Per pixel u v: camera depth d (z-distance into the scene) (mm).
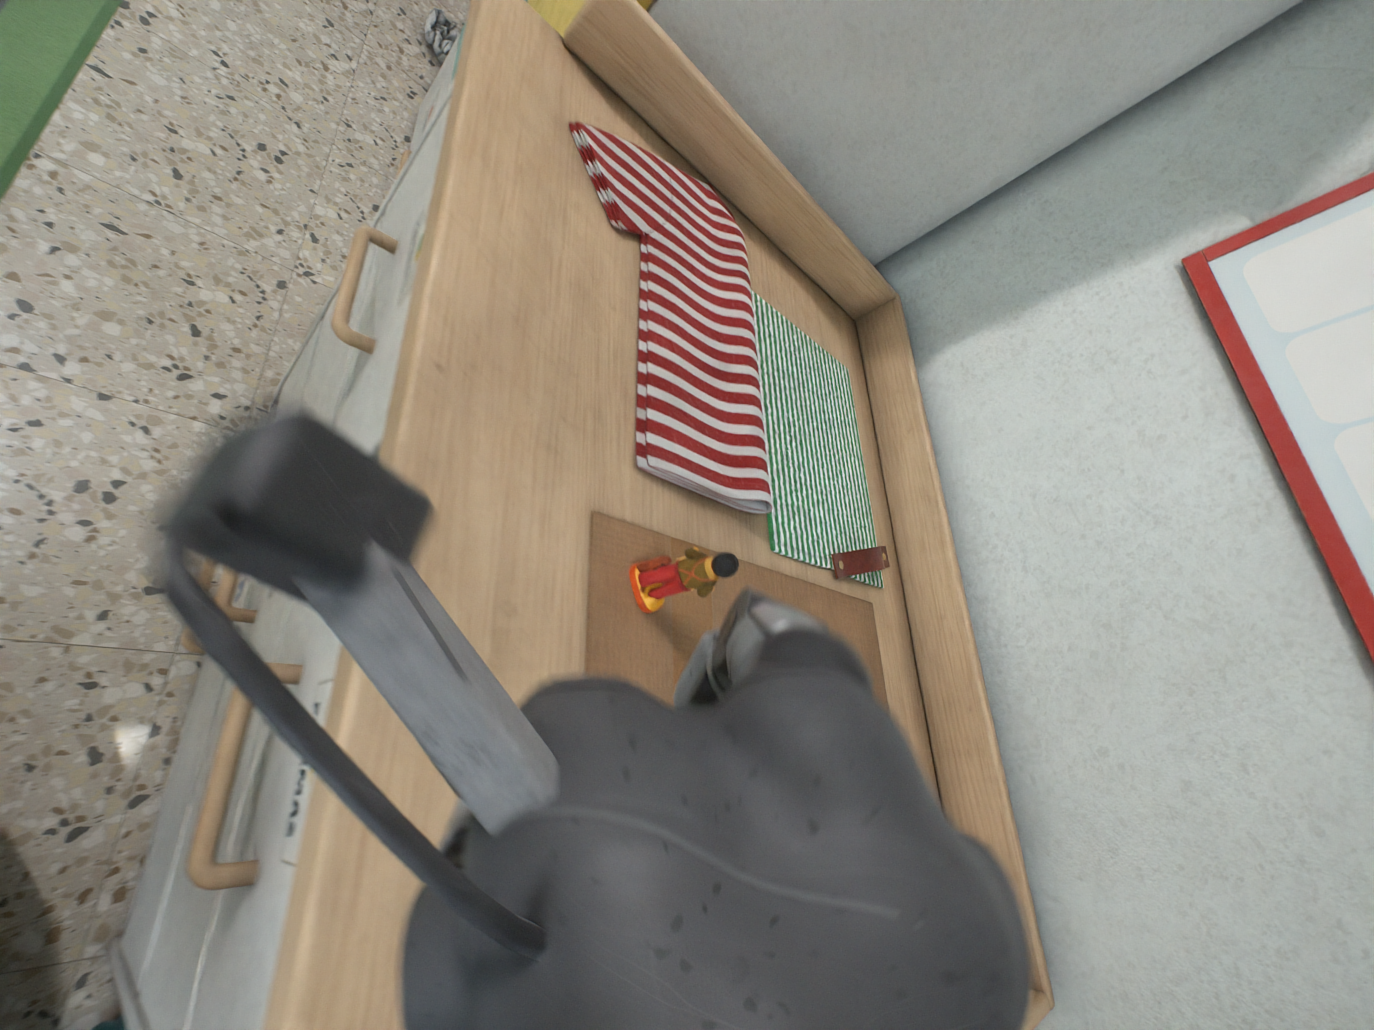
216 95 1213
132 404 966
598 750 85
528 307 437
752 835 79
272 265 1194
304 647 450
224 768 388
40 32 1022
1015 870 606
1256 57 669
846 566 664
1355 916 467
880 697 641
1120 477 659
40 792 777
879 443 856
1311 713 511
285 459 68
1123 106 738
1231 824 529
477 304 403
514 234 449
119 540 906
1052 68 695
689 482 499
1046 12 642
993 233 850
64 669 825
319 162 1337
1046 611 677
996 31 658
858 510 742
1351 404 535
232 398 1073
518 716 82
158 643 903
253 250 1176
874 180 827
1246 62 675
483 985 70
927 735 704
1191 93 709
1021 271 804
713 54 674
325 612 76
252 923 364
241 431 70
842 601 643
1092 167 771
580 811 77
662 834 75
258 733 494
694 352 564
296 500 68
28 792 770
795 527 617
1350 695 498
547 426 417
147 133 1100
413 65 1630
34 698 797
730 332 608
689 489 509
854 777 82
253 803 439
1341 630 511
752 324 629
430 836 286
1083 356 719
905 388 848
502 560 359
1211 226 658
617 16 551
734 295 628
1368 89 592
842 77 700
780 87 709
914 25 651
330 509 72
